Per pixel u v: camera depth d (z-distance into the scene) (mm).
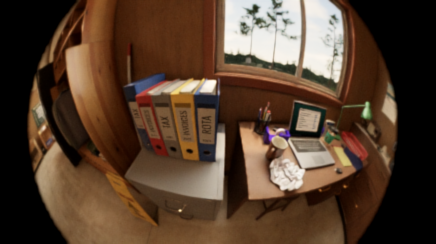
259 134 609
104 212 560
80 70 248
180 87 401
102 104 499
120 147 708
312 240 354
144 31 426
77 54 176
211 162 498
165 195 411
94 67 351
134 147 896
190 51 517
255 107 680
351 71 309
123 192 491
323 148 461
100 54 358
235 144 848
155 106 356
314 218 560
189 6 347
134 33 423
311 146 484
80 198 496
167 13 367
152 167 453
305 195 830
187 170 457
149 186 375
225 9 389
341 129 650
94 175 886
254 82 575
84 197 550
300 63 507
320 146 478
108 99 549
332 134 444
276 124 703
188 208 512
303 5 223
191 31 446
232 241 590
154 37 459
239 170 591
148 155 510
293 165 395
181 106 348
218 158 519
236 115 730
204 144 438
